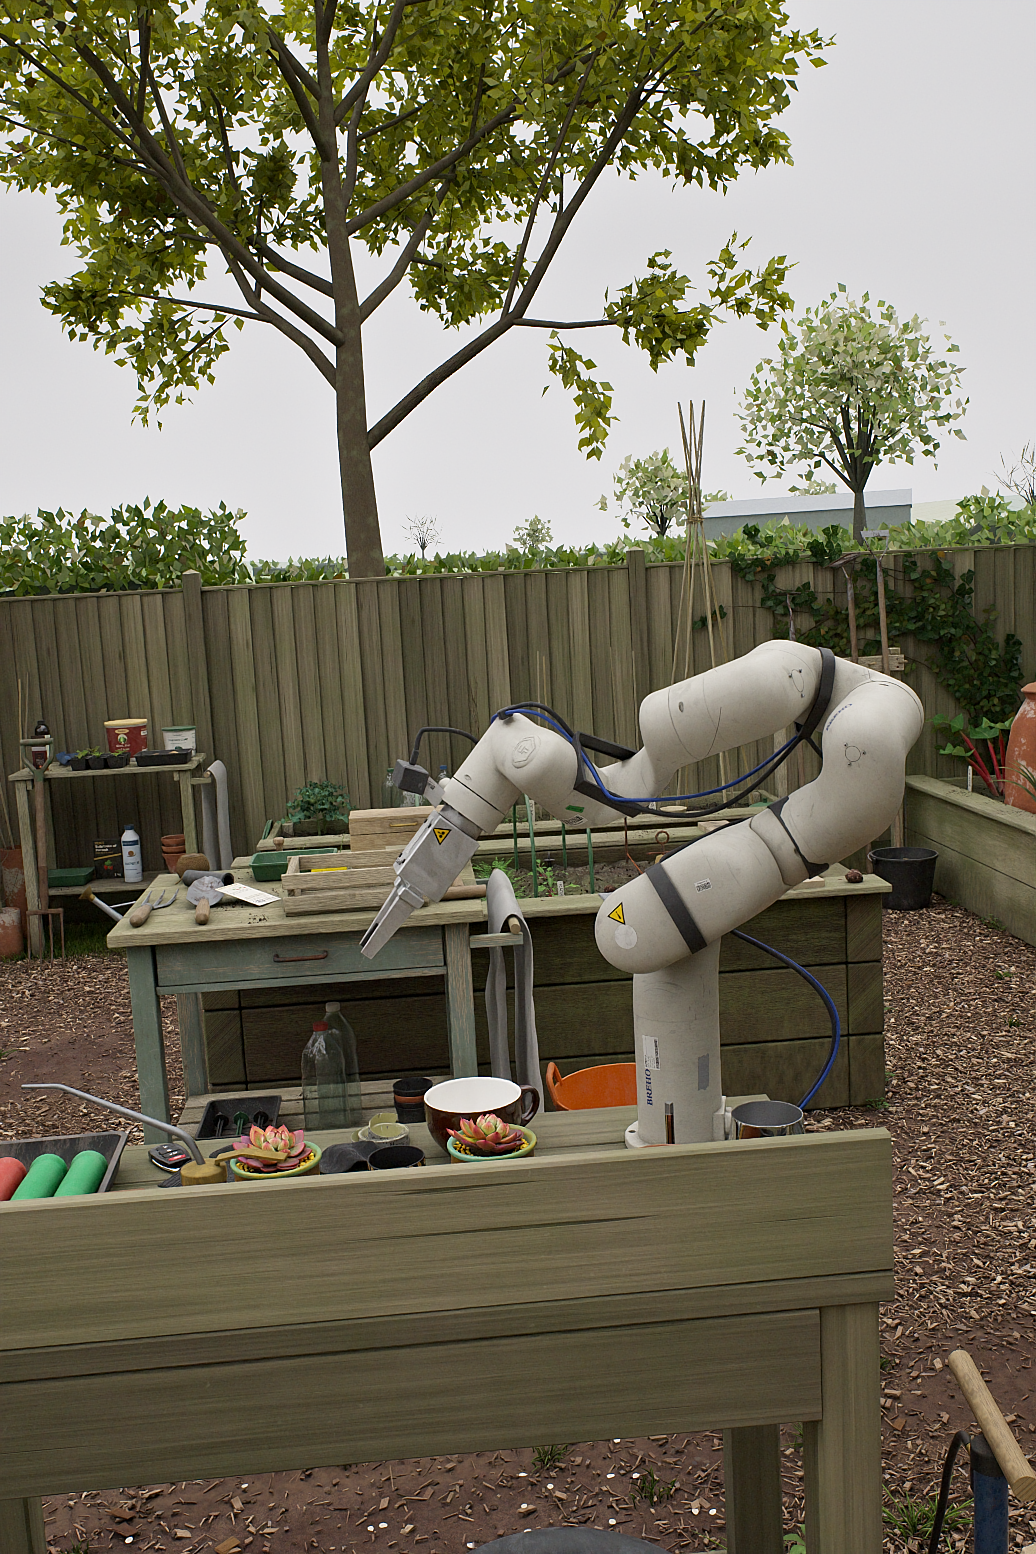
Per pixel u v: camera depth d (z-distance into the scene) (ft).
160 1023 9.610
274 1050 12.089
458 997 9.657
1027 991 15.645
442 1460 7.796
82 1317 4.017
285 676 21.067
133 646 20.826
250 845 21.370
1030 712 19.145
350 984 12.066
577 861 14.938
